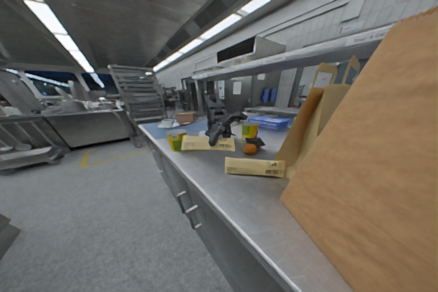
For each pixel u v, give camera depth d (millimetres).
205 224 452
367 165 135
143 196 1249
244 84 2500
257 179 334
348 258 149
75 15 2726
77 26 3057
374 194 130
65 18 2555
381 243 123
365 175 136
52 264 757
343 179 156
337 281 151
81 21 2961
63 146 2229
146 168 1732
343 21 1879
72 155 2200
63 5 2288
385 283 120
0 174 1643
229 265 405
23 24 3007
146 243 850
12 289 662
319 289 146
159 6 2545
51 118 1969
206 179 340
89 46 4409
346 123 156
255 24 2767
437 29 99
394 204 116
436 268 95
